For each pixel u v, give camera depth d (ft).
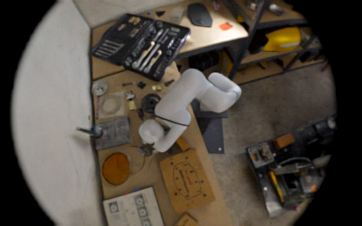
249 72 5.984
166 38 3.333
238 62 4.316
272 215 3.676
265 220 4.217
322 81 5.750
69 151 1.973
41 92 1.722
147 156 2.447
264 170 4.162
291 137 4.192
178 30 3.347
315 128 4.401
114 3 3.516
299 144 4.295
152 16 3.820
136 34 3.478
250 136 5.276
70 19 2.859
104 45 3.489
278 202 3.785
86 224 1.748
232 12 4.740
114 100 2.953
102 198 2.355
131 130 2.693
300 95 5.631
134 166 2.456
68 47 2.615
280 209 3.702
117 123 2.657
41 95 1.712
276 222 4.130
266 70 5.947
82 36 3.327
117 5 3.593
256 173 4.161
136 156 2.514
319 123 4.393
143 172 2.407
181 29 3.369
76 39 2.997
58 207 1.427
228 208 4.508
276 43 4.217
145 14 3.889
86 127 2.591
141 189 2.305
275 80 5.989
